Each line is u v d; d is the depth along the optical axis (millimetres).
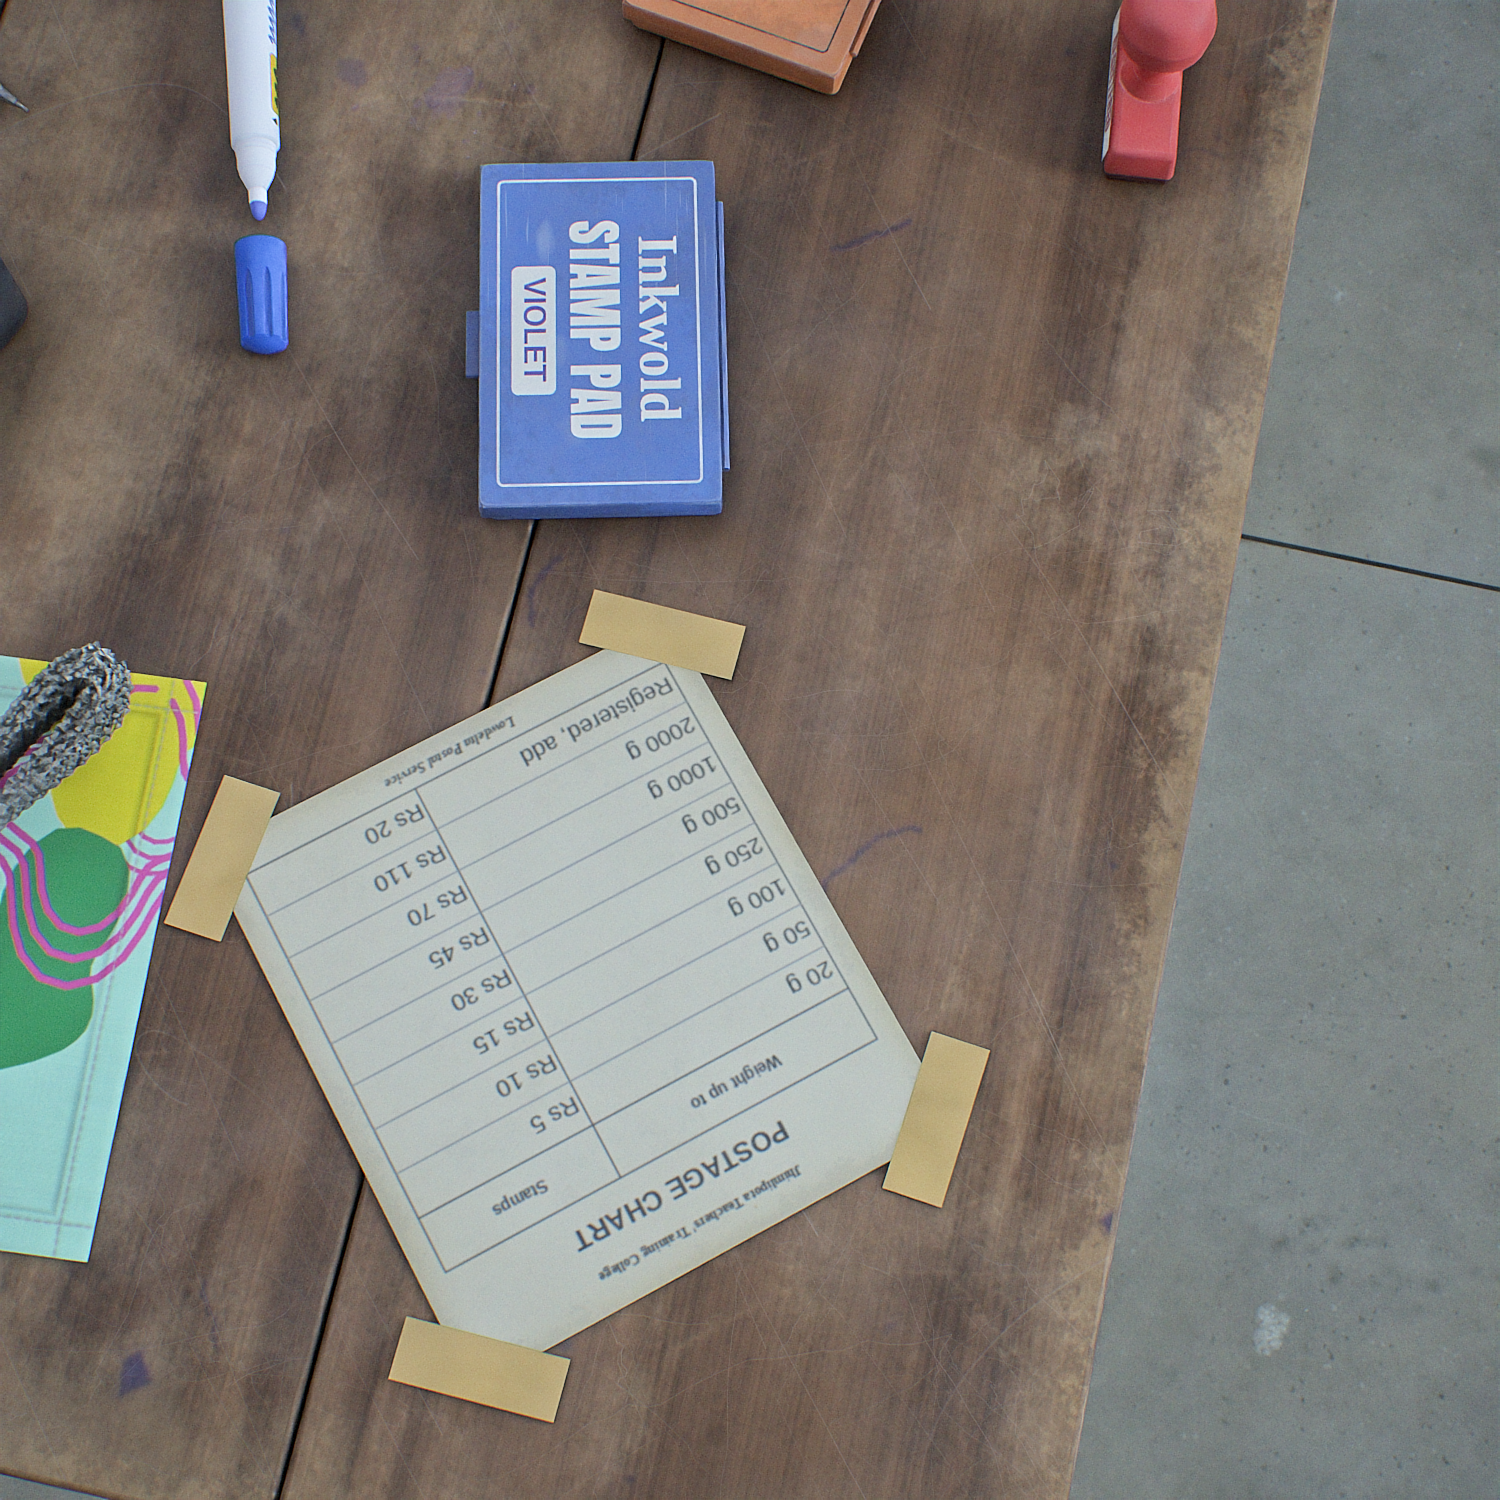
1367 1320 1415
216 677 718
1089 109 774
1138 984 696
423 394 744
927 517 735
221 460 737
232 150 766
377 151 767
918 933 700
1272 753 1508
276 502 734
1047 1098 687
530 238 742
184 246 757
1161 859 707
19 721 692
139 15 779
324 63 775
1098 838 708
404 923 698
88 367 745
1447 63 1642
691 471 722
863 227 761
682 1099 685
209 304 751
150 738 712
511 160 766
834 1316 670
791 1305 671
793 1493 657
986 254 759
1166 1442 1395
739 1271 673
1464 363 1582
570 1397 663
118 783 708
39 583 726
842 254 759
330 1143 681
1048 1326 670
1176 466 740
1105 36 781
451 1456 659
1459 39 1648
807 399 745
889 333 751
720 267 744
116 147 766
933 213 763
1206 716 719
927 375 748
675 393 728
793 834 707
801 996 693
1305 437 1566
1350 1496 1388
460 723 714
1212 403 746
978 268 758
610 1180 679
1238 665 1523
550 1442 660
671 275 739
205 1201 677
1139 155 751
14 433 739
